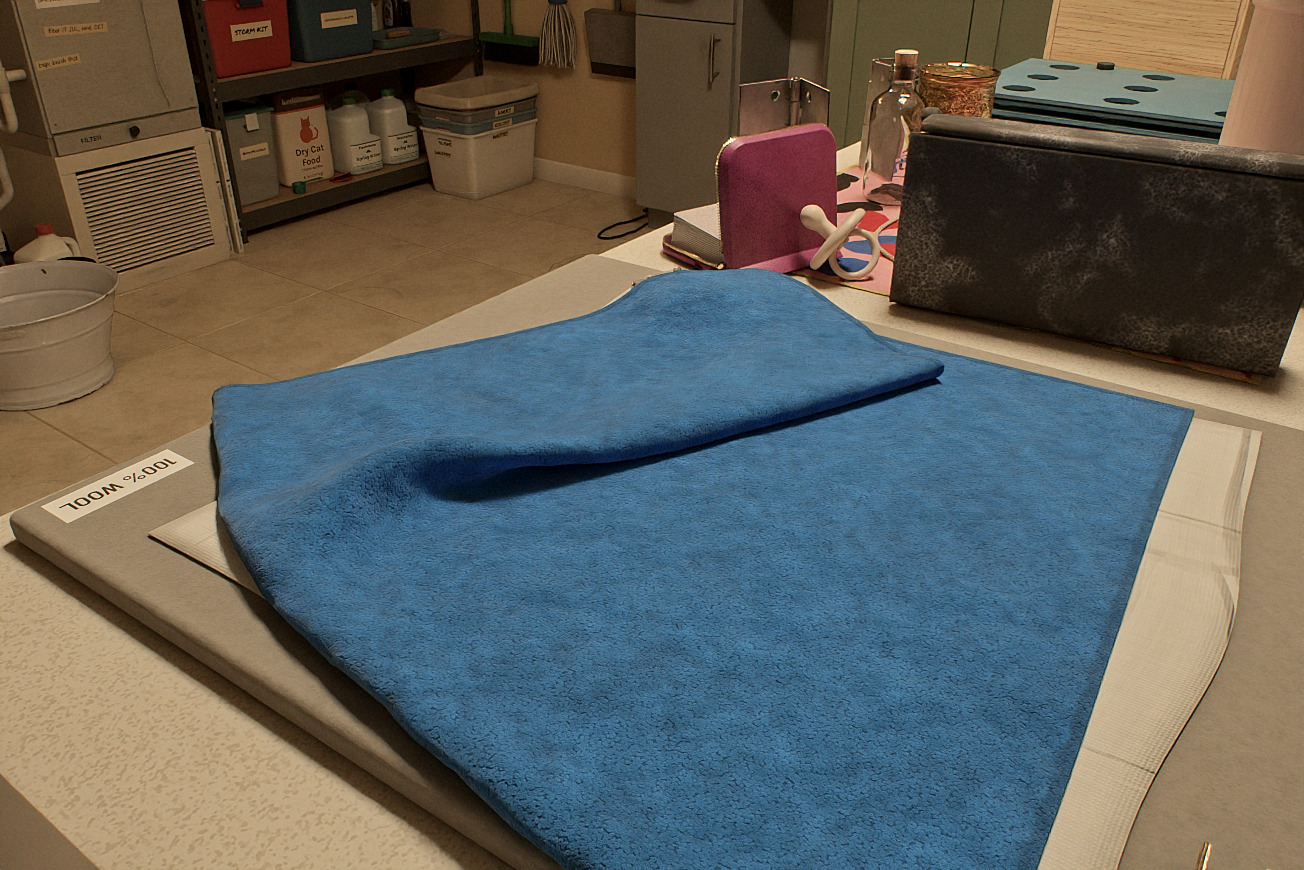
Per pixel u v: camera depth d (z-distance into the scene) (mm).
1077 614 307
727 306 487
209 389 2479
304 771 273
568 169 4012
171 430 2300
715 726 266
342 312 2904
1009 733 265
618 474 376
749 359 444
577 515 353
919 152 517
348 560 321
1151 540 344
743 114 707
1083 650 293
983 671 285
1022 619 305
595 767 250
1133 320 500
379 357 471
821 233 590
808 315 483
